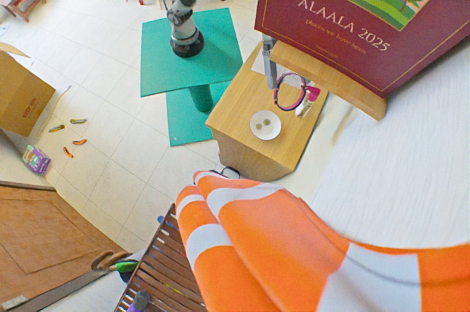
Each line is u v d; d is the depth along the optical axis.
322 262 0.094
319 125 0.685
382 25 0.178
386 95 0.266
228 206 0.188
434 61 0.183
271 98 0.750
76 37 1.867
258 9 0.255
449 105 0.142
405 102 0.227
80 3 2.008
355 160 0.308
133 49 1.810
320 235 0.142
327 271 0.083
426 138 0.164
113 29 1.877
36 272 0.634
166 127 1.641
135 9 1.941
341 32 0.221
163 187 1.540
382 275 0.084
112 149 1.595
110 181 1.539
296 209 0.192
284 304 0.070
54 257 0.812
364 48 0.221
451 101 0.141
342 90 0.278
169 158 1.588
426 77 0.193
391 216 0.169
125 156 1.585
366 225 0.201
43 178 1.502
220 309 0.103
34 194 1.184
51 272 0.705
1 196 0.856
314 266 0.085
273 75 0.414
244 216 0.156
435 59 0.167
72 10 1.982
